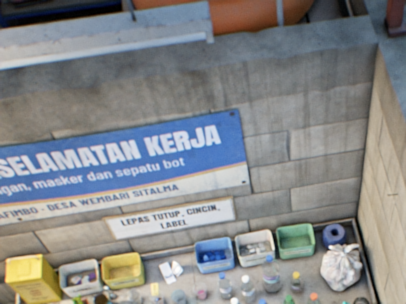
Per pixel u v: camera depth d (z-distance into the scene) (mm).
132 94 2312
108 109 2355
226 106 2458
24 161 2508
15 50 1314
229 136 2610
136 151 2573
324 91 2489
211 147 2649
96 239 3115
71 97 2271
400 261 2593
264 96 2452
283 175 2937
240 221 3225
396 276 2715
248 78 2351
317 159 2878
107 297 3163
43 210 2815
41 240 3038
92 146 2498
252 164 2820
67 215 2894
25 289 3088
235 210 3105
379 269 3069
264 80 2378
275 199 3102
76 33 1319
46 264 3107
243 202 3072
